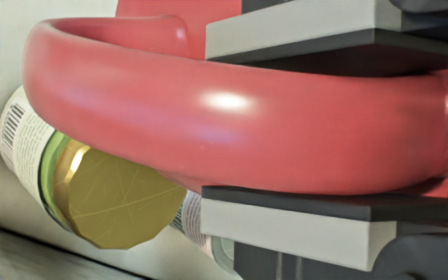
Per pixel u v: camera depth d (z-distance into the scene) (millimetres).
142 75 83
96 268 474
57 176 334
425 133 83
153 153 83
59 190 335
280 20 84
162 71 81
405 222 71
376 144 79
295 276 86
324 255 75
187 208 463
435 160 87
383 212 71
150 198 354
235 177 80
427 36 74
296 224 80
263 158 78
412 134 81
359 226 71
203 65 80
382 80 80
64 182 327
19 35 405
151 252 505
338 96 77
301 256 86
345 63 87
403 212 72
